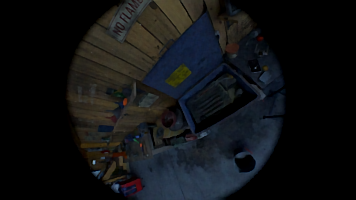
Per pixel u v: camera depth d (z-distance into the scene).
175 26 0.441
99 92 0.611
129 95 0.639
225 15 0.391
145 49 0.506
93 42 0.320
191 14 0.398
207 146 1.358
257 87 0.519
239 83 0.693
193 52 0.583
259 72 0.497
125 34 0.372
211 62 0.713
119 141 2.195
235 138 1.093
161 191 1.640
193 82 0.874
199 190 1.124
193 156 1.466
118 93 0.635
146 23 0.372
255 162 0.646
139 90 0.803
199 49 0.573
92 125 0.965
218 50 0.619
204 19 0.395
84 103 0.612
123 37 0.381
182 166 1.541
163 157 1.962
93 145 1.559
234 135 1.118
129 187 1.724
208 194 0.997
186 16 0.403
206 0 0.334
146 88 0.830
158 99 1.078
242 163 0.866
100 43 0.346
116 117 0.779
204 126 0.862
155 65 0.582
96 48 0.353
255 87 0.530
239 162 0.905
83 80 0.453
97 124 0.998
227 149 1.119
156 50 0.543
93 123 0.936
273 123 0.773
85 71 0.417
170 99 1.193
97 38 0.317
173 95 0.953
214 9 0.389
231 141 1.120
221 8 0.387
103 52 0.394
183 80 0.804
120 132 1.584
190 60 0.637
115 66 0.507
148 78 0.656
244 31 0.586
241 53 0.625
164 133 1.168
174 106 1.438
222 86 0.846
